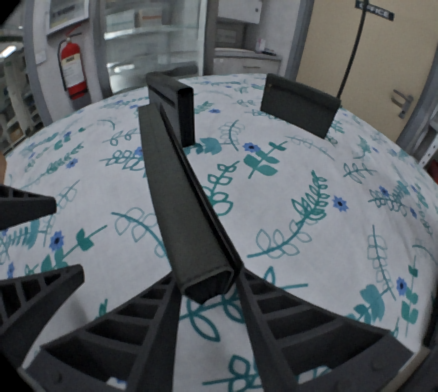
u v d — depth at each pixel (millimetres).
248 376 89
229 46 1305
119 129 314
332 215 219
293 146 325
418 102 546
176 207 77
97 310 106
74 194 190
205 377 86
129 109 388
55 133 305
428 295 118
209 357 101
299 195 238
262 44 1141
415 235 202
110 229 168
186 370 89
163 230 69
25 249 109
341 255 178
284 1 791
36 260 110
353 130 464
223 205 212
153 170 92
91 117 360
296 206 223
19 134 1443
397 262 168
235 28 1177
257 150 299
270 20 1001
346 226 208
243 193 229
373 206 240
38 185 185
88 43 570
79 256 137
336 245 187
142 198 204
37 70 388
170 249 64
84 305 104
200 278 58
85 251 143
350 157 336
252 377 89
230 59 938
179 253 63
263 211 213
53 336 61
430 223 226
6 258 80
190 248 65
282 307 58
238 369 94
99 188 205
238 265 69
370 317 121
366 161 340
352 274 161
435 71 313
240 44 1349
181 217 74
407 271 156
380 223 216
